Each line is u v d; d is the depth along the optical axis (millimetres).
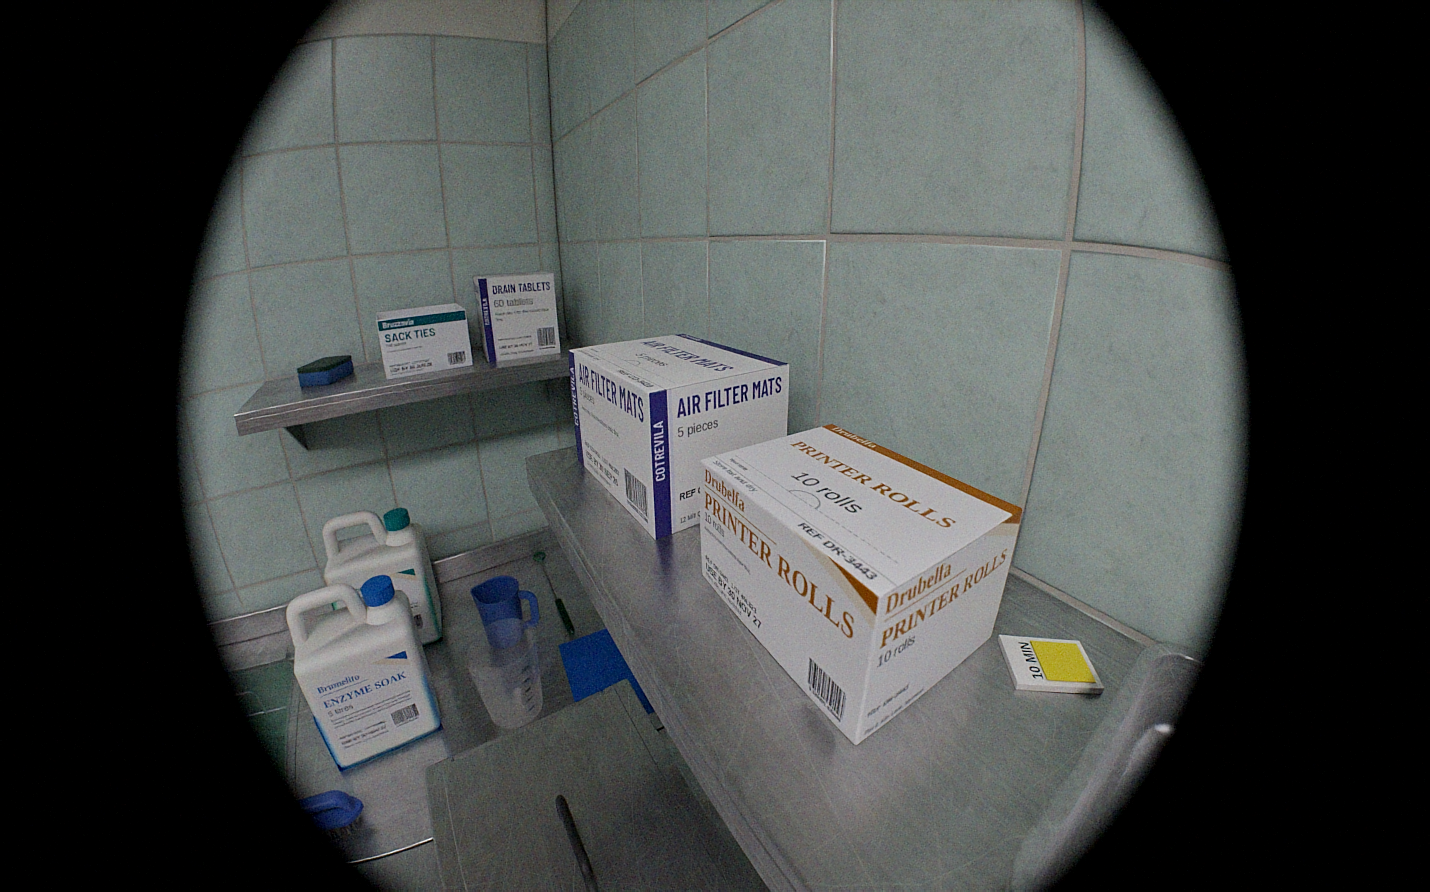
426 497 1089
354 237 883
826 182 410
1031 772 189
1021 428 304
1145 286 228
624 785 471
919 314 356
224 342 783
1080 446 272
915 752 206
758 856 187
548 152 1053
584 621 1037
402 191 911
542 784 468
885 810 182
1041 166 263
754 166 486
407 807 638
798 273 459
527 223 1068
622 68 699
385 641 682
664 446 349
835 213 407
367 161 860
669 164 629
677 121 595
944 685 239
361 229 886
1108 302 246
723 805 209
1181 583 228
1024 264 284
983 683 238
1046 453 291
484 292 894
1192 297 207
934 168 323
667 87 601
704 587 317
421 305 988
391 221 914
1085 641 257
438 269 989
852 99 369
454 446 1099
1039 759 195
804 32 395
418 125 894
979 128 290
